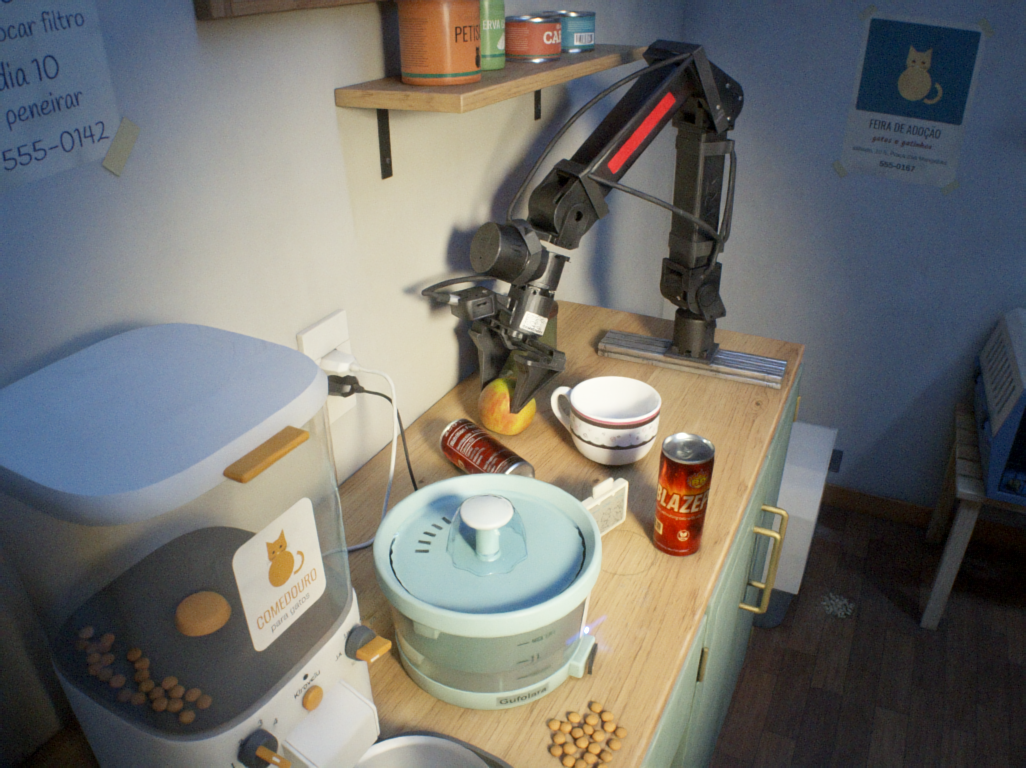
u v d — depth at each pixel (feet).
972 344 6.038
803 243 6.317
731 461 3.208
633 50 3.655
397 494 3.042
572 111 4.385
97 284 1.933
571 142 4.464
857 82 5.590
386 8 2.718
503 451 2.981
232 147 2.238
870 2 5.306
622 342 4.044
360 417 3.146
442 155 3.272
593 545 2.179
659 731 2.195
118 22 1.803
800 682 5.439
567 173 3.108
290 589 1.557
